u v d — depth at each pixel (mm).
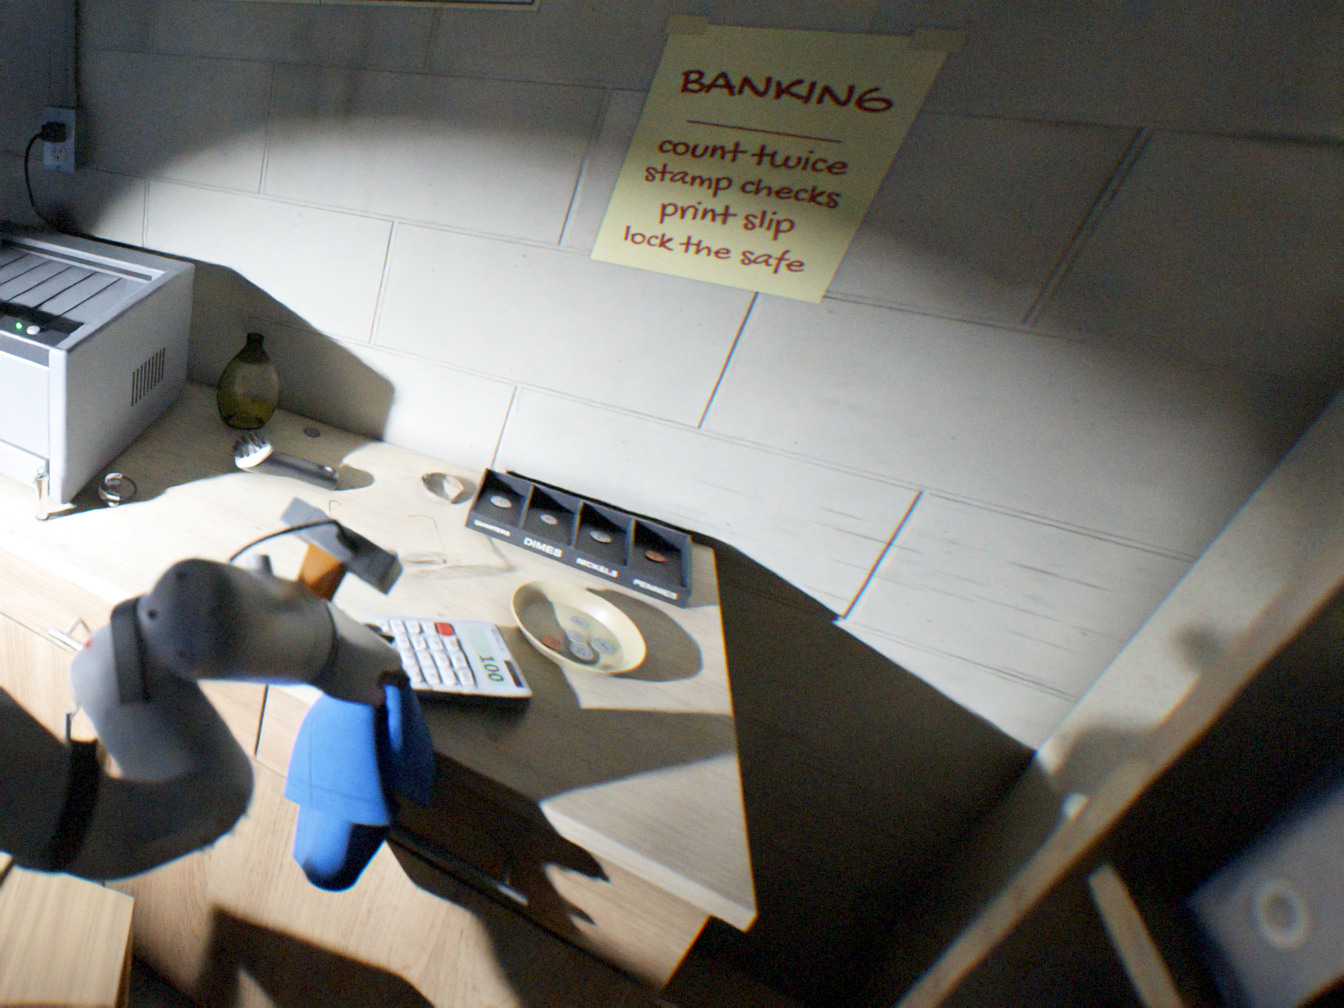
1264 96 640
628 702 784
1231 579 714
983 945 417
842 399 867
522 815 705
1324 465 663
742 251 871
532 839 724
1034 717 867
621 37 868
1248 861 324
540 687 800
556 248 979
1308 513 664
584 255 964
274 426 1246
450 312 1083
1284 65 629
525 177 971
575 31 890
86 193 1378
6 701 409
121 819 395
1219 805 342
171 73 1201
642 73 869
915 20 736
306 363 1242
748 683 1027
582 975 746
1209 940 330
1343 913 288
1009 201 742
